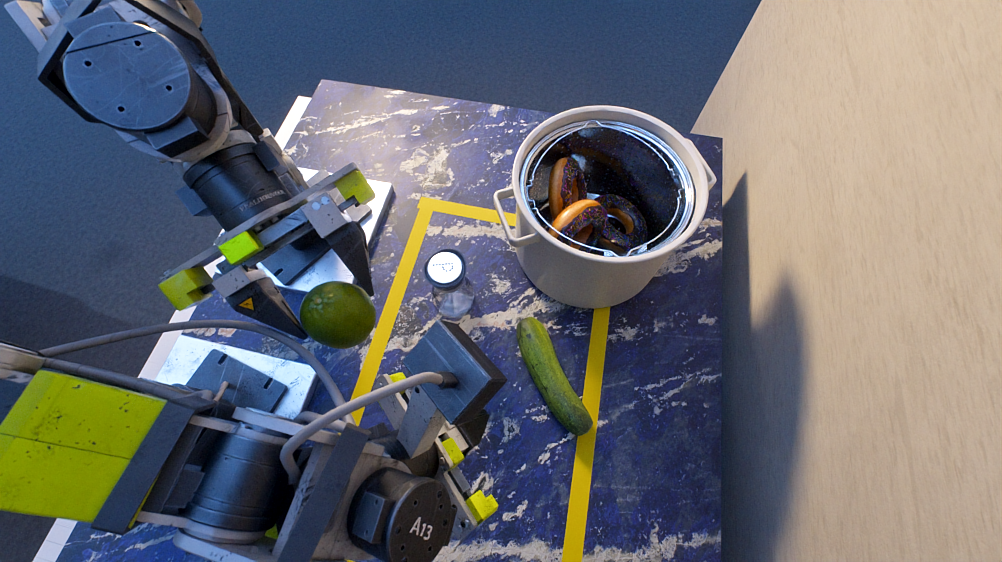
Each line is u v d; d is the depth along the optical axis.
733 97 0.921
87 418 0.234
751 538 0.559
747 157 0.793
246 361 0.595
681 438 0.553
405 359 0.329
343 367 0.605
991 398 0.306
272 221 0.317
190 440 0.257
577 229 0.541
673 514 0.518
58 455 0.225
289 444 0.251
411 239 0.690
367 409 0.579
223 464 0.258
